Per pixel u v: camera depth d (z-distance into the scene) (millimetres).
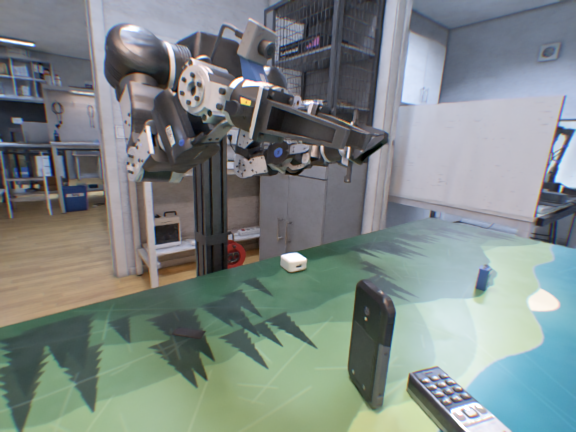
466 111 1729
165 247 2240
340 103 1757
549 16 3360
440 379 343
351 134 316
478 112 1686
